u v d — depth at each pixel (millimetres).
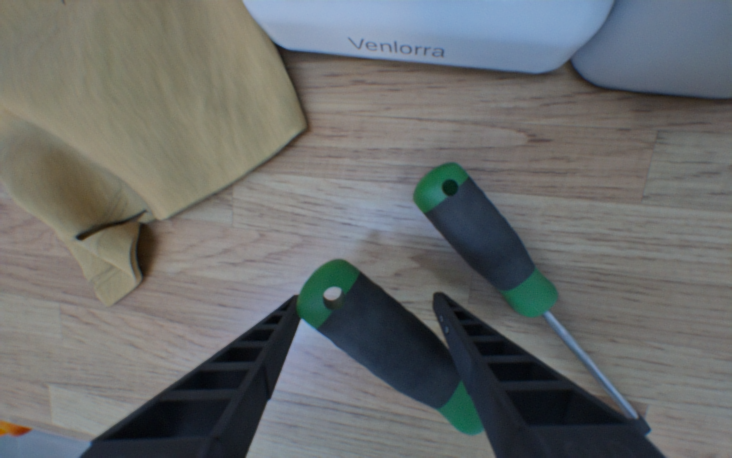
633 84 131
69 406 235
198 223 192
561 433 57
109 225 192
